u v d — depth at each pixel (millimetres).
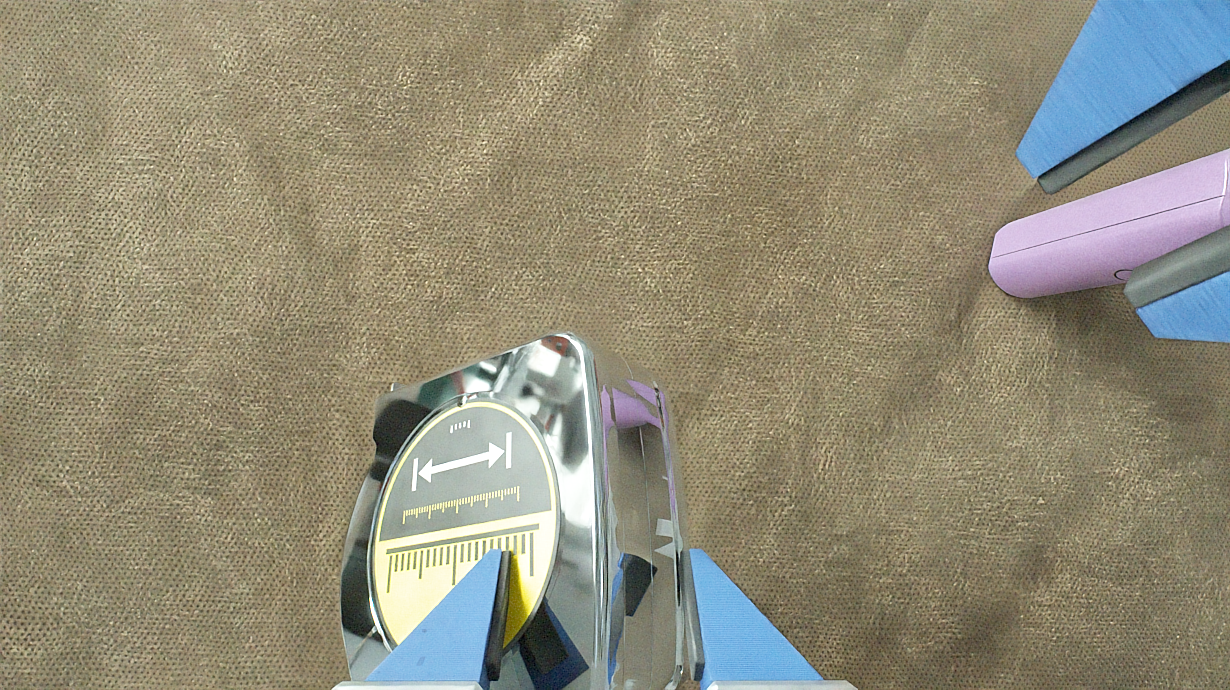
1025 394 261
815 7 262
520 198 249
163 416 235
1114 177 268
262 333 239
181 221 239
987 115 265
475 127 249
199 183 240
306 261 241
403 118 247
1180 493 264
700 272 253
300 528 236
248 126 242
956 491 256
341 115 245
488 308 246
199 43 242
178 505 234
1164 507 263
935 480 256
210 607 233
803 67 260
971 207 263
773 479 251
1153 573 261
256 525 235
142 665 230
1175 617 261
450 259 246
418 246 245
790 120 259
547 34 253
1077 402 262
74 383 233
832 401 254
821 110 260
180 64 242
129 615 230
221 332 238
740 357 252
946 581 254
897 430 256
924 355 258
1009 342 261
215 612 233
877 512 253
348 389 240
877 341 257
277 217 241
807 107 260
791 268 256
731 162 256
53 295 234
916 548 254
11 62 237
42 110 237
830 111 260
